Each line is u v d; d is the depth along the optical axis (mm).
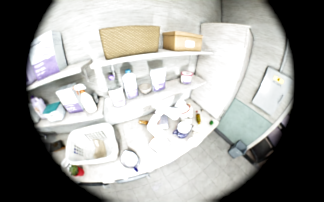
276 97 386
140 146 645
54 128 412
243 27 404
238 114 1009
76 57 422
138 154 568
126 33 371
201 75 1018
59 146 297
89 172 281
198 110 1065
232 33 520
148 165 480
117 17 454
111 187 478
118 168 412
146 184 654
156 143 612
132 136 738
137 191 519
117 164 444
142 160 518
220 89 795
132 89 621
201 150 1171
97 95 629
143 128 840
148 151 604
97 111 496
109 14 415
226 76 703
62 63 315
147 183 672
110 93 500
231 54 599
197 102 1178
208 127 802
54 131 412
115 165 431
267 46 454
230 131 1142
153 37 455
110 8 395
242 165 583
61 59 303
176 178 751
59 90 328
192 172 811
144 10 513
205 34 794
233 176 483
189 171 838
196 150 1191
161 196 465
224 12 826
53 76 224
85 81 529
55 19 192
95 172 306
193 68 1066
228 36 567
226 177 529
